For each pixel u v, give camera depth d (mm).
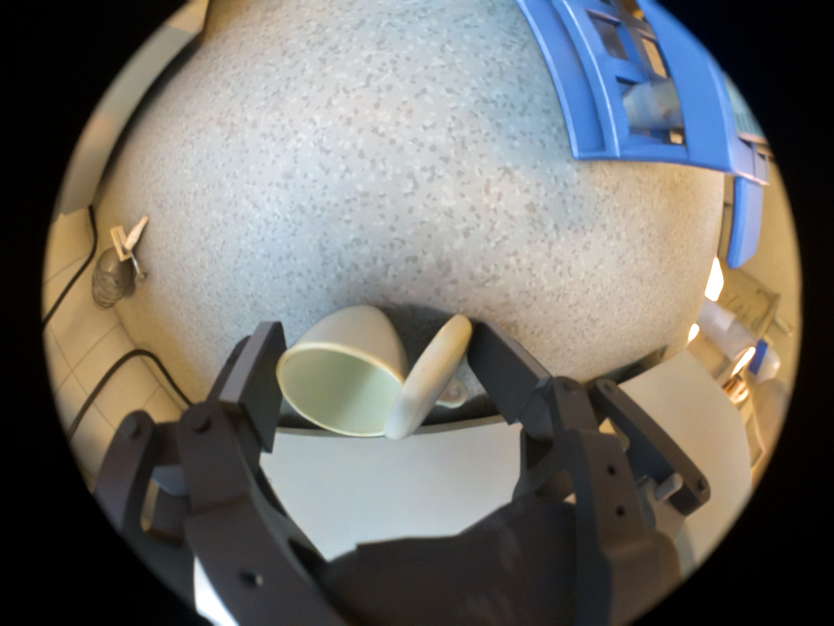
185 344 108
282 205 70
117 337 94
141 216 59
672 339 109
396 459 89
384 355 57
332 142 60
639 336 104
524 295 90
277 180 65
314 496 74
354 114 56
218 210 68
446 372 64
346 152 63
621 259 80
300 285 87
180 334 103
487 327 83
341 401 81
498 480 72
